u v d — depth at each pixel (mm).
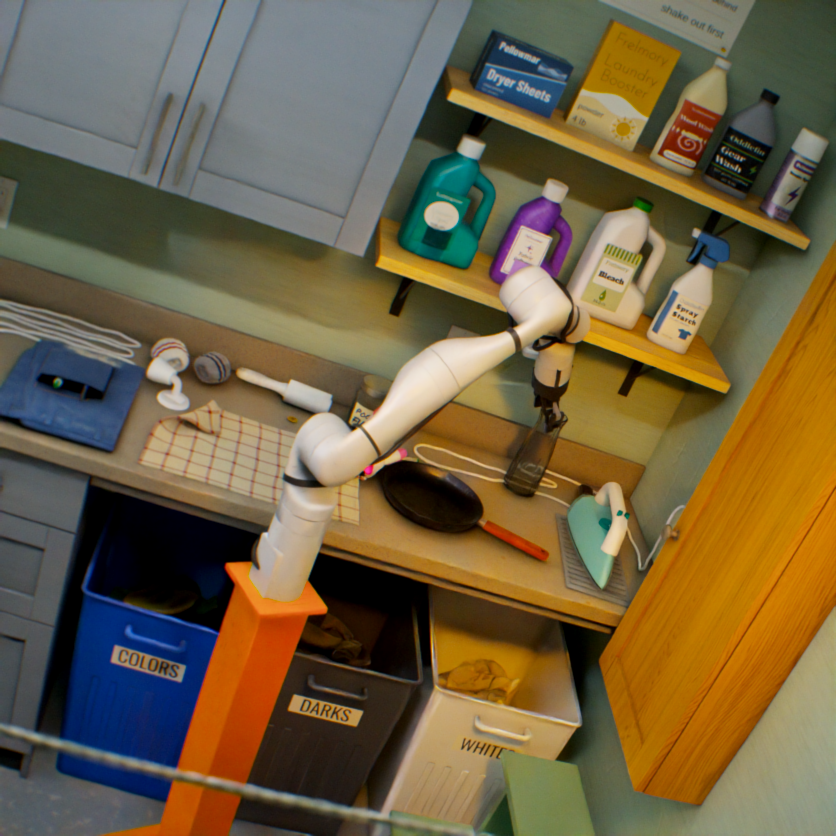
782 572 1943
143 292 2433
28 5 1788
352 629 2930
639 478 2919
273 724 2525
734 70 2417
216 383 2474
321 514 1881
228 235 2406
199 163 2017
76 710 2419
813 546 1921
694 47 2374
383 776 2835
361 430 1821
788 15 2366
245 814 2675
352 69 1990
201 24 1878
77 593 2809
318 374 2608
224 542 2726
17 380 2086
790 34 2391
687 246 2627
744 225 2622
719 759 2150
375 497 2389
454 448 2735
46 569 2153
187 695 2439
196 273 2437
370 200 2126
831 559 1943
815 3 2360
